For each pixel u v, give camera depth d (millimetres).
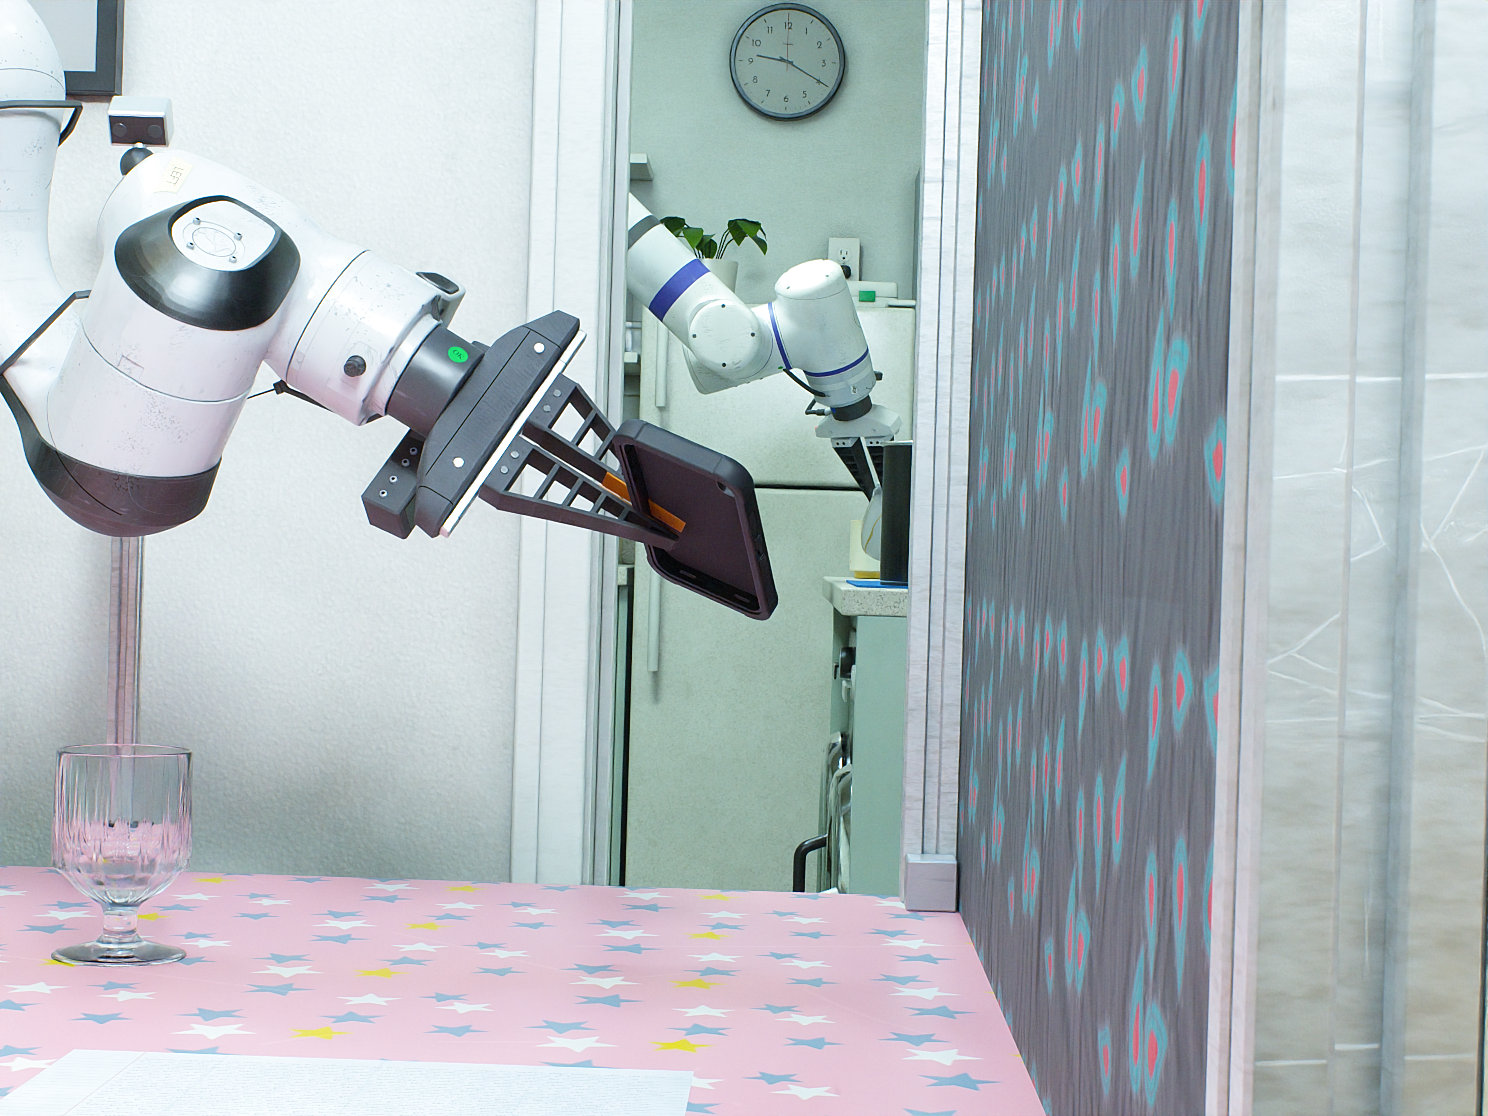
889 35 5737
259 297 1319
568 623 2014
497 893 1802
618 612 5191
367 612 2031
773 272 5743
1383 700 434
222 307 1303
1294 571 425
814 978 1484
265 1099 1122
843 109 5739
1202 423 748
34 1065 1179
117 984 1396
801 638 5095
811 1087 1183
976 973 1519
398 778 2031
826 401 3656
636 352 5748
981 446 1693
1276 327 425
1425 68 425
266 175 2031
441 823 2031
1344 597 426
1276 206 426
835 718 4372
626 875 5107
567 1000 1389
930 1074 1220
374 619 2031
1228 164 715
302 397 1437
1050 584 1192
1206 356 744
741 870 5099
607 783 2078
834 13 5738
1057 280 1203
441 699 2030
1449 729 425
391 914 1686
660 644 5100
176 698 2033
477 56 2028
